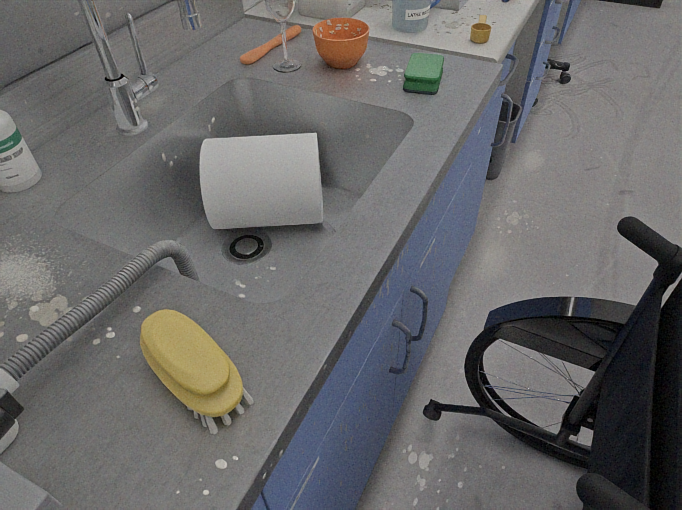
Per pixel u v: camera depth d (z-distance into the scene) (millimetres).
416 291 975
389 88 960
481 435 1411
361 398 880
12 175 740
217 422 497
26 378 536
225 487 454
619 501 489
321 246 965
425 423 1439
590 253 1892
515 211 2067
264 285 900
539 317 1001
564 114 2580
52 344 513
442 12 1217
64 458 475
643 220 2012
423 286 1100
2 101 769
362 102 926
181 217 980
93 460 473
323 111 977
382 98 934
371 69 1017
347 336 594
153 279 632
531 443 1363
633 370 769
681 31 3252
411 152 812
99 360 550
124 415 505
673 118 2531
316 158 891
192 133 946
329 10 1175
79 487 457
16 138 726
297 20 1202
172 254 641
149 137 859
